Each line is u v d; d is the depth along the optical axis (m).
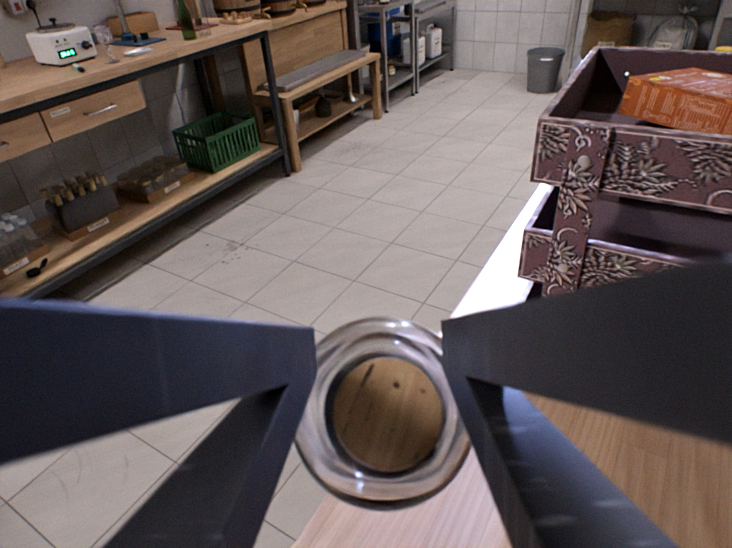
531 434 0.067
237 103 3.428
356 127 3.720
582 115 0.584
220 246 2.483
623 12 3.904
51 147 2.473
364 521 0.451
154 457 1.519
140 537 0.056
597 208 0.631
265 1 3.073
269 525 1.323
